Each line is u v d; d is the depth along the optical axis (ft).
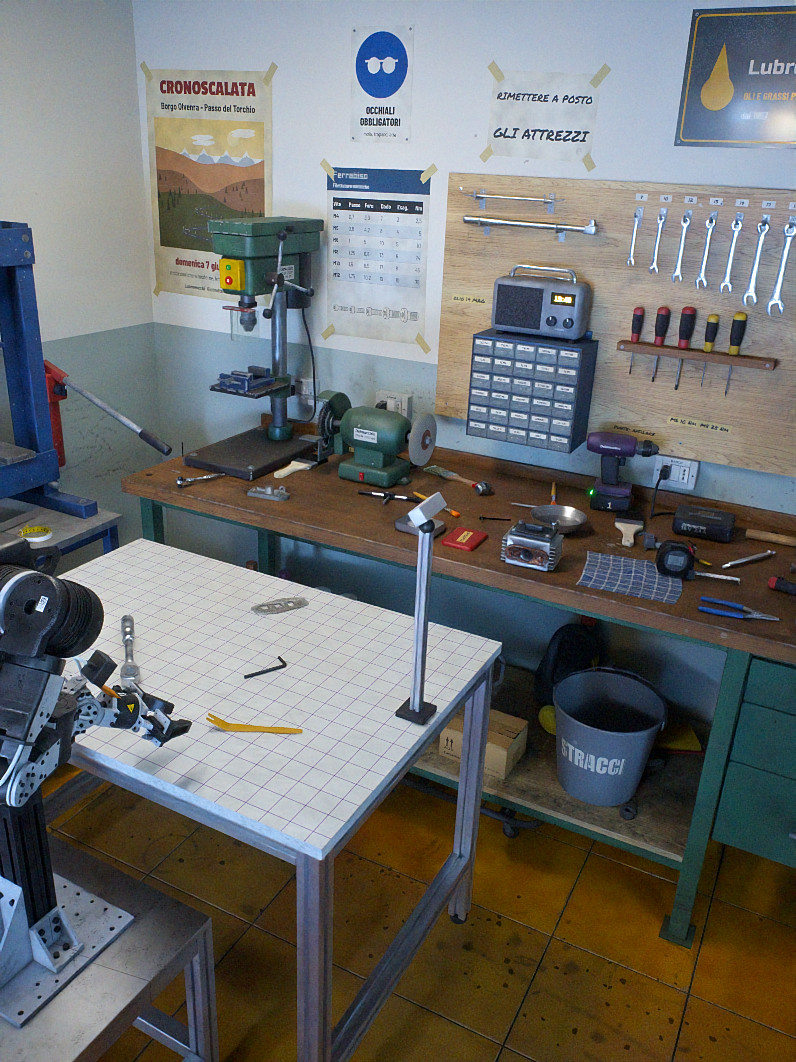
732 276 7.262
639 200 7.398
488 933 7.168
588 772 7.298
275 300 8.664
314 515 7.561
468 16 7.633
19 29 8.028
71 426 9.583
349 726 5.318
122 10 9.010
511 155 7.841
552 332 7.744
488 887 7.627
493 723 7.926
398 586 9.989
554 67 7.451
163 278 10.079
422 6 7.783
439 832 8.230
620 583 6.567
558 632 8.536
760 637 5.899
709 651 8.530
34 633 3.747
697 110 7.063
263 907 7.312
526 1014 6.495
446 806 8.570
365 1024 5.603
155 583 6.970
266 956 6.864
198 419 10.538
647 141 7.309
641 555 7.080
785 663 6.768
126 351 10.078
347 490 8.175
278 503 7.787
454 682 5.826
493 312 7.937
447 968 6.837
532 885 7.672
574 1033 6.369
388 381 9.179
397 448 8.171
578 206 7.640
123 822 8.164
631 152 7.393
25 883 4.710
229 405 10.252
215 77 8.929
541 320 7.749
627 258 7.595
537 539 6.682
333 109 8.477
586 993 6.685
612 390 8.032
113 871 5.566
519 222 7.791
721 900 7.617
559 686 7.653
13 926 4.702
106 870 5.571
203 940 5.285
